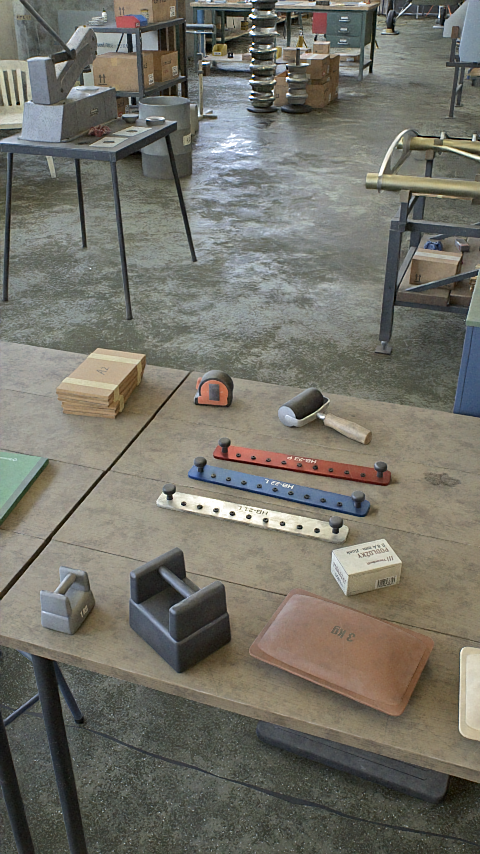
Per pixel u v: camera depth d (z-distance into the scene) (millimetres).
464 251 3957
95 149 3738
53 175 6380
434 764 986
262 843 1713
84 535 1345
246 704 1050
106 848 1706
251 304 4191
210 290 4358
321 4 10140
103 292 4341
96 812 1776
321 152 7065
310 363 3616
